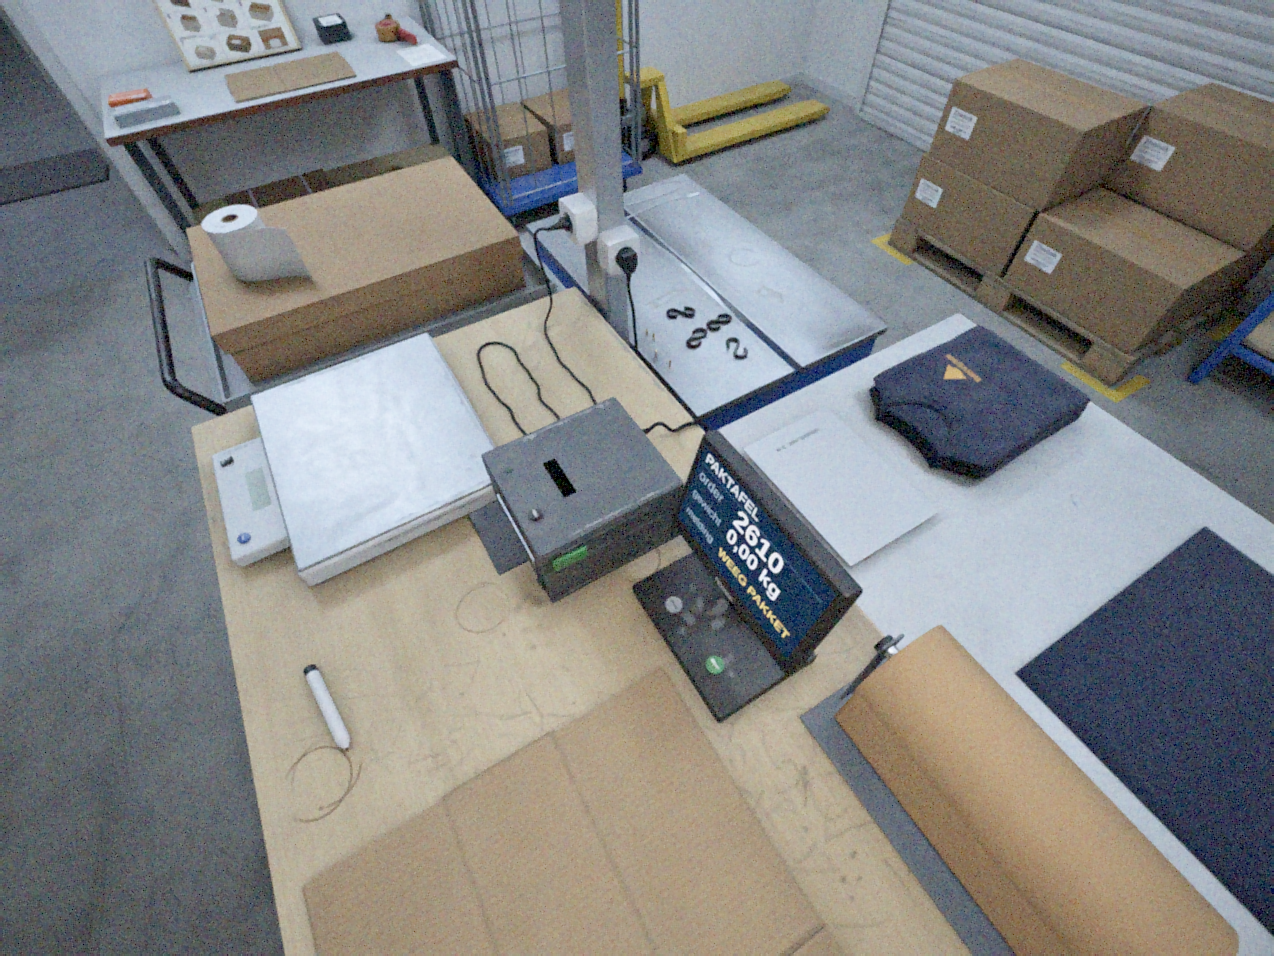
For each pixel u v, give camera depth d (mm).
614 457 846
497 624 848
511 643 831
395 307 1263
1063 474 1109
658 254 1639
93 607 1861
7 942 1359
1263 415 2237
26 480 2174
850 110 3908
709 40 3645
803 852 675
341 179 2957
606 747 740
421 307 1294
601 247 1124
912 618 945
